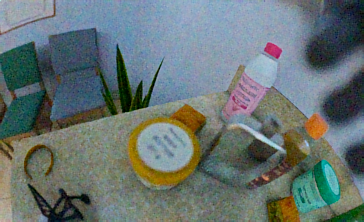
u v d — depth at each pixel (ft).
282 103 0.825
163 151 0.392
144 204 0.393
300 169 0.690
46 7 1.211
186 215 0.396
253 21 0.857
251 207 0.452
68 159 0.403
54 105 1.957
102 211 0.317
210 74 1.490
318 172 0.389
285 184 0.572
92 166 0.432
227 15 1.043
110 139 0.560
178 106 0.885
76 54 2.391
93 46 2.604
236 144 0.372
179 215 0.391
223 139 0.388
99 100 2.501
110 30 2.951
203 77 1.601
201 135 0.740
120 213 0.337
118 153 0.522
